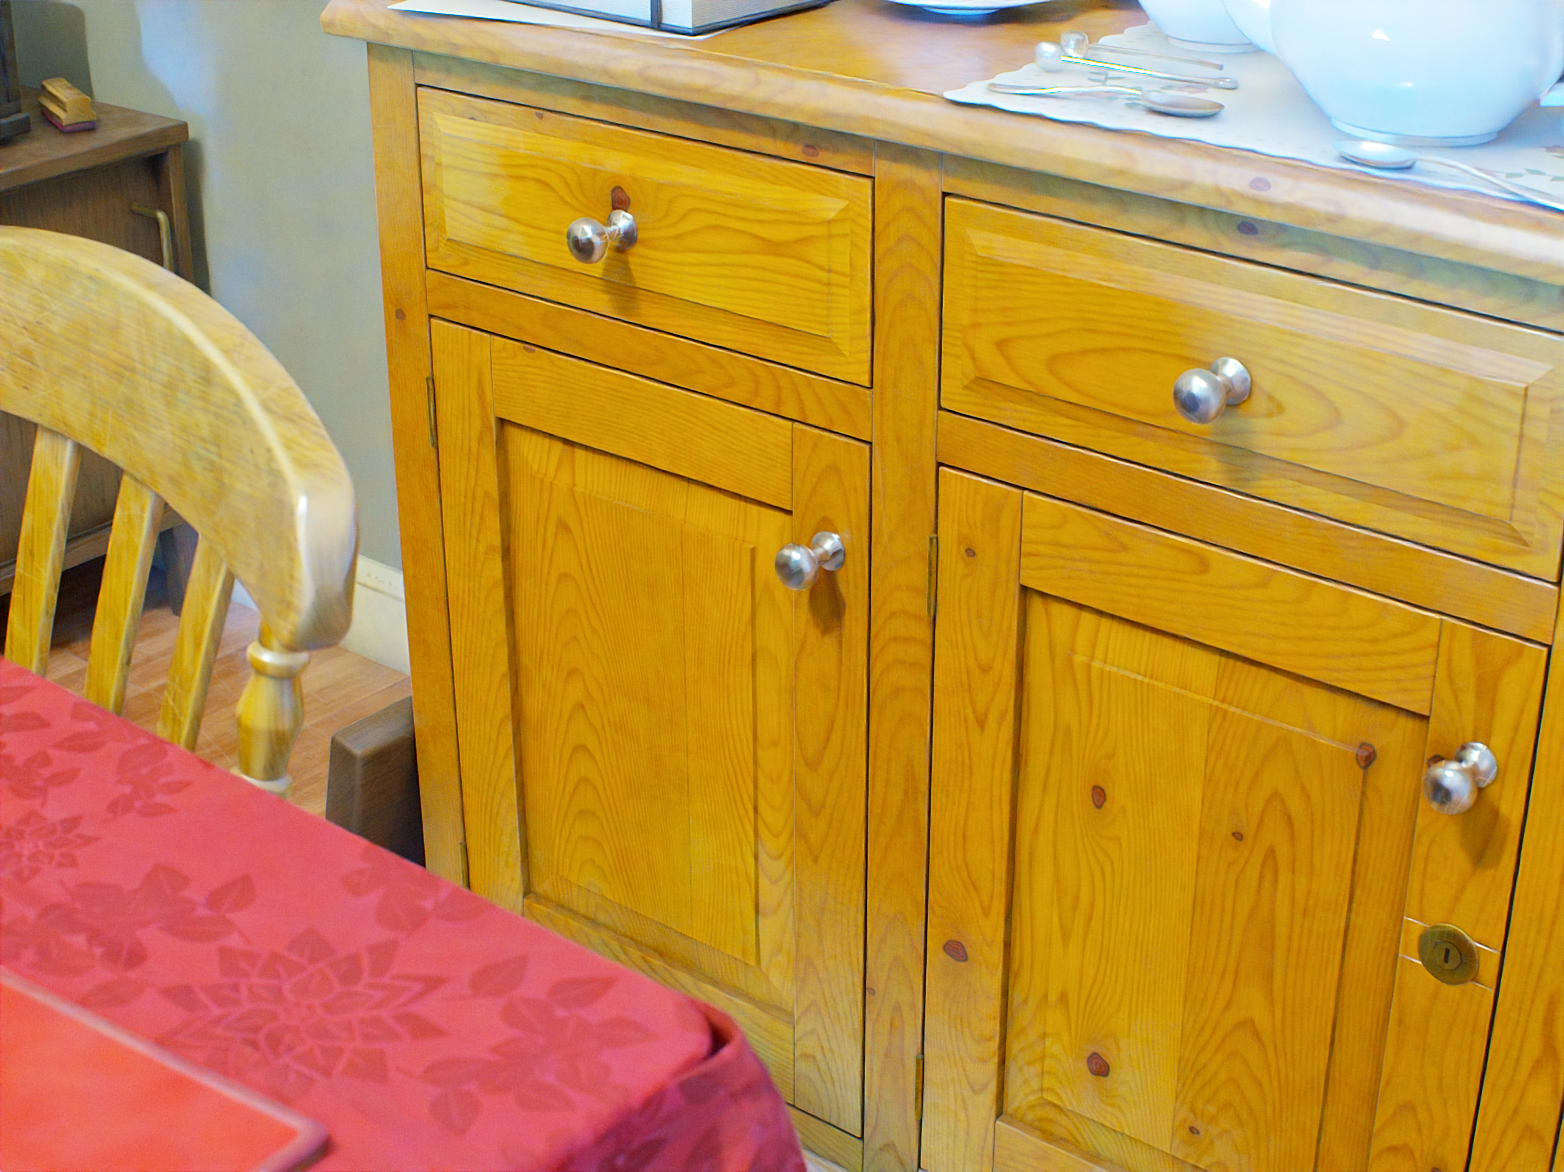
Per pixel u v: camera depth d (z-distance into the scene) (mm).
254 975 730
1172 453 1292
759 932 1643
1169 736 1359
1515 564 1181
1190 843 1374
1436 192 1139
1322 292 1200
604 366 1553
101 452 1061
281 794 959
